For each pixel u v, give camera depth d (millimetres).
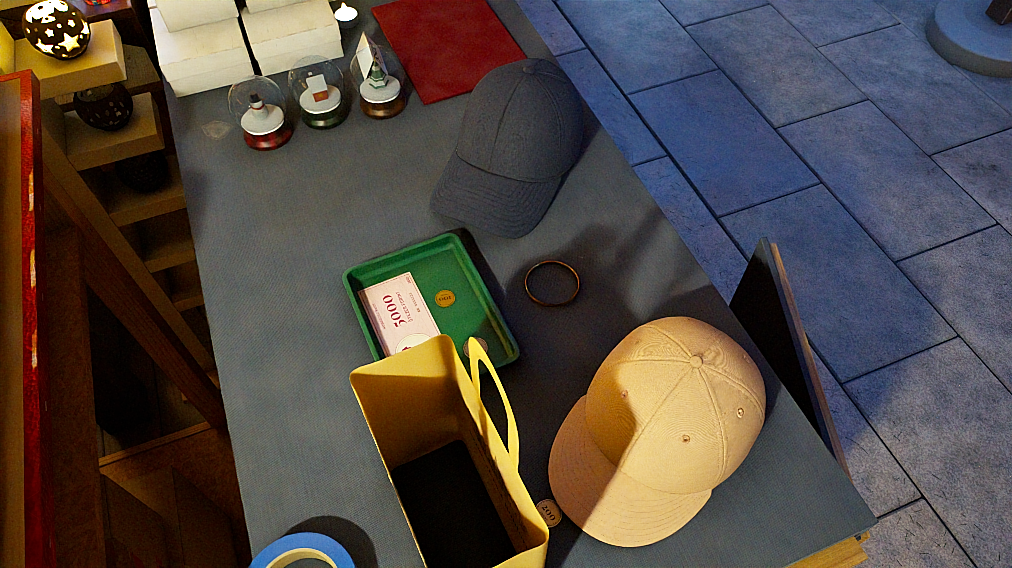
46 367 669
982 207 2130
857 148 2279
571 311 860
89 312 1726
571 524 714
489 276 891
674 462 677
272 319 856
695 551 698
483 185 912
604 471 720
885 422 1737
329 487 737
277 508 725
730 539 704
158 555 1062
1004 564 1545
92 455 804
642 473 698
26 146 819
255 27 1088
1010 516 1604
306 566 692
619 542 692
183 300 1570
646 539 696
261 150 1019
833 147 2282
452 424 735
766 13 2697
